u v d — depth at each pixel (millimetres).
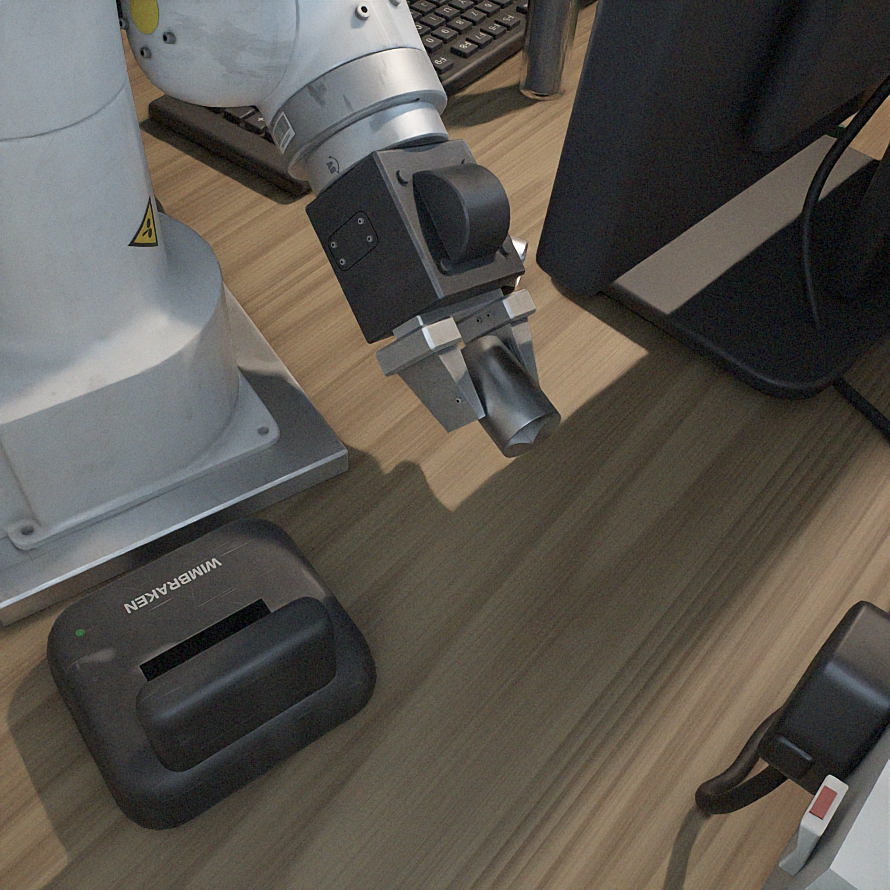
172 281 420
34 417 376
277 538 417
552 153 670
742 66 360
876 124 717
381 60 390
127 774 348
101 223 361
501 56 735
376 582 439
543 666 417
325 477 472
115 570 430
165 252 414
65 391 382
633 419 512
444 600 435
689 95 341
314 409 483
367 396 513
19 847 358
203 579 401
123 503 434
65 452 397
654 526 468
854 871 200
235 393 469
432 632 424
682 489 484
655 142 345
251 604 395
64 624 385
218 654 336
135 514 437
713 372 539
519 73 737
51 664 381
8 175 331
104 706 363
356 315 421
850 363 529
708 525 470
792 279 568
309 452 465
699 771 390
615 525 467
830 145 669
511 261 425
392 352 404
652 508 475
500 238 410
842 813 228
